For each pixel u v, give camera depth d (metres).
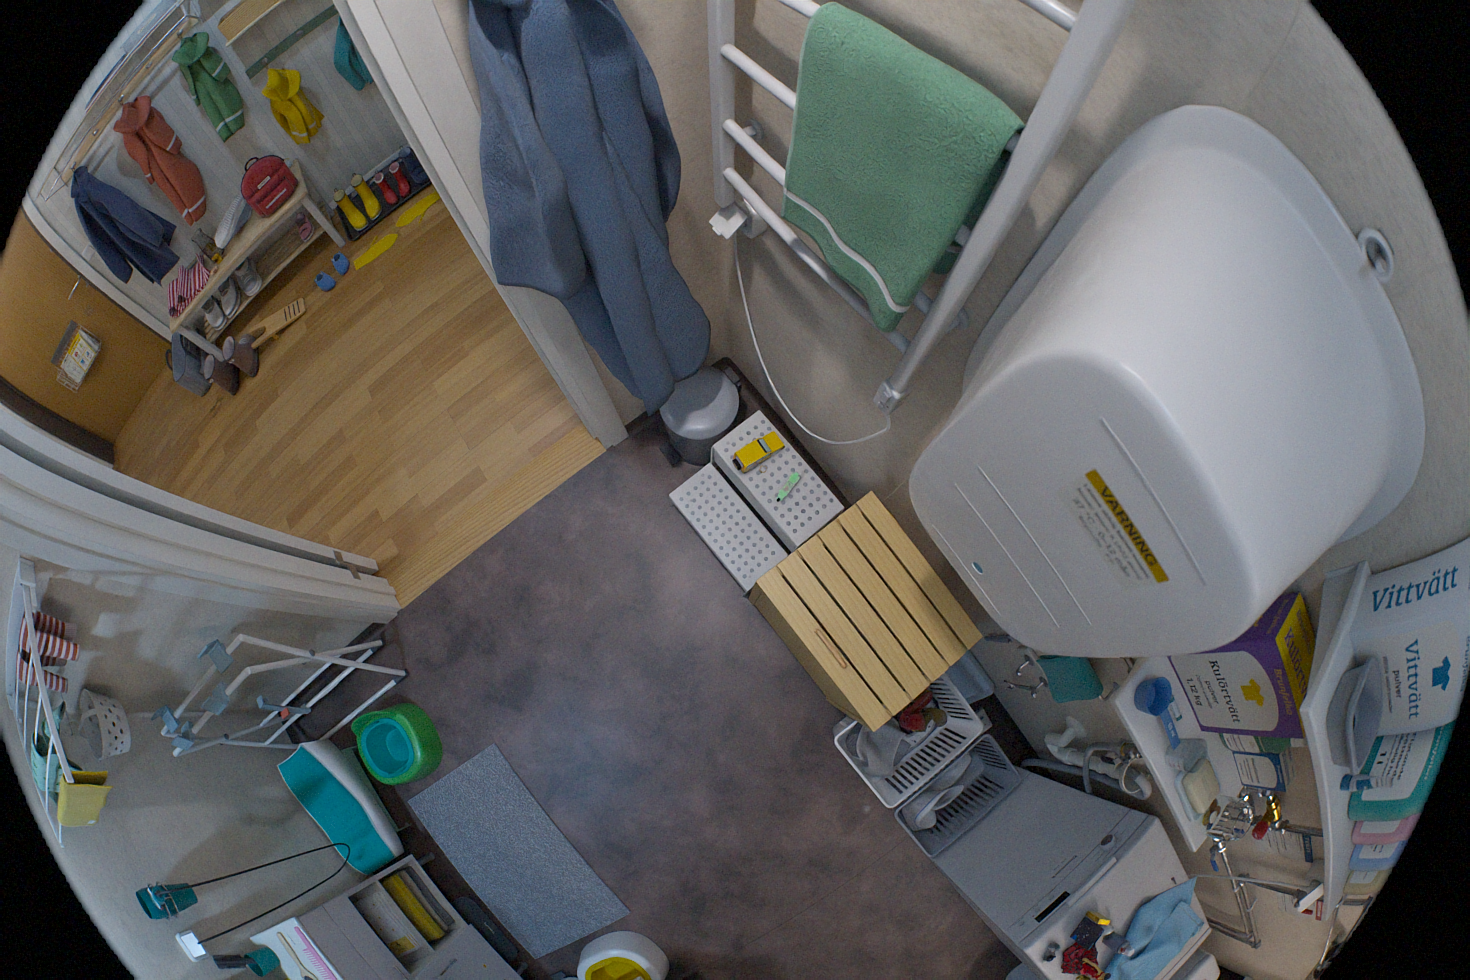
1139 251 0.323
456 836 1.637
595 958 1.438
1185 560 0.333
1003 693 1.612
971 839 1.416
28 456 0.378
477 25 0.422
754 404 1.973
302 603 1.291
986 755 1.623
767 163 0.786
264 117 1.500
